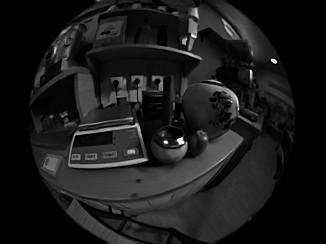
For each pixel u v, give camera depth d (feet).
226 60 2.396
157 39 1.534
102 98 1.715
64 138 0.586
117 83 1.546
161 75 2.028
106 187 0.360
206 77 2.530
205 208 1.357
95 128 0.665
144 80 1.938
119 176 0.475
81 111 0.872
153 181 0.477
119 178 0.459
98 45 0.698
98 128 0.671
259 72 4.708
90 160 0.425
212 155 0.684
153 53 1.319
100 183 0.371
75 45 0.467
